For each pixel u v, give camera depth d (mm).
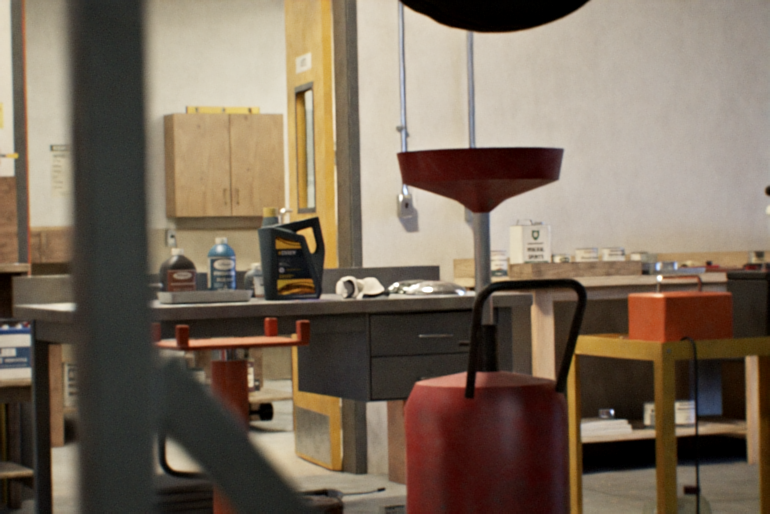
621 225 9411
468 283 8886
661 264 9470
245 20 15368
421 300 6071
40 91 14694
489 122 9119
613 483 8321
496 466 4534
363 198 8854
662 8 9509
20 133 8202
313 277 6036
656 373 4669
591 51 9345
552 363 8449
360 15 8850
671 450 4656
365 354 6061
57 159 14743
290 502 903
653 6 9488
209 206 14967
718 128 9640
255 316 5849
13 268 7721
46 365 6224
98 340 855
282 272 6019
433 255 8998
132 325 861
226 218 15299
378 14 8887
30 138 14662
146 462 864
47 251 14317
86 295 855
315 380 6445
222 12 15290
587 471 8769
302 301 5917
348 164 8828
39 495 6214
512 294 6203
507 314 6257
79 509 874
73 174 870
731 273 4988
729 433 9081
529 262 8987
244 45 15364
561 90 9277
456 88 9049
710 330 4766
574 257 9271
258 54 15412
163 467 4265
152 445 865
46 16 14714
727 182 9661
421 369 6135
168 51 15108
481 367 4698
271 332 4470
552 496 4599
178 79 15140
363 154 8855
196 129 14925
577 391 5072
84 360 860
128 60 861
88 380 855
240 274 6549
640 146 9456
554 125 9261
